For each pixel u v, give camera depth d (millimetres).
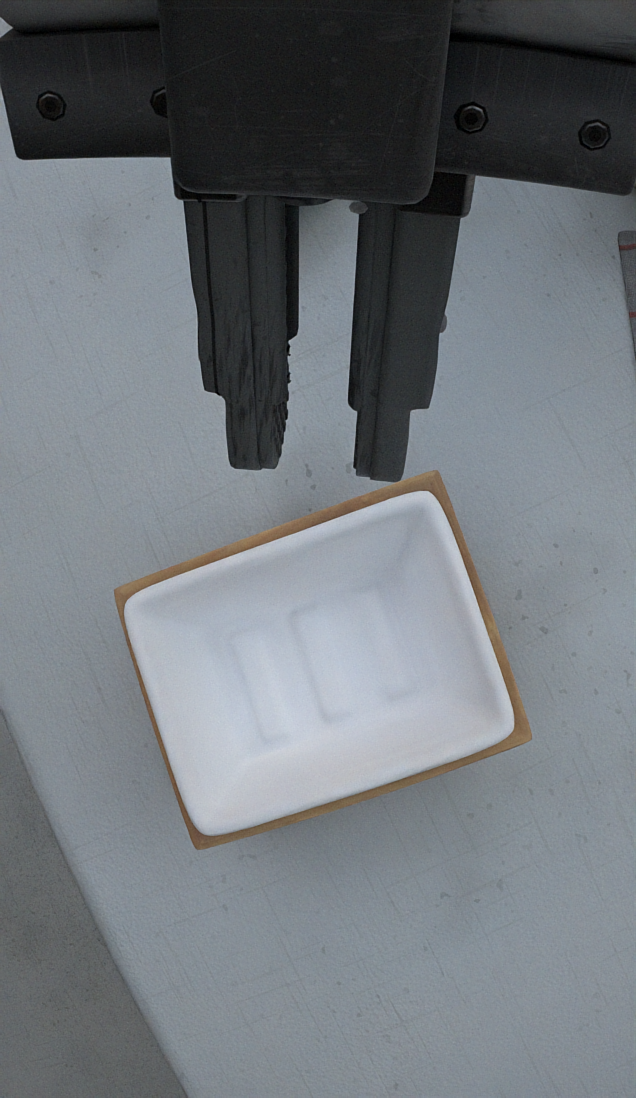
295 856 291
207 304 139
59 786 303
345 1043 280
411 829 287
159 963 291
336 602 277
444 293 132
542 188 308
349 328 310
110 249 325
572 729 285
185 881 294
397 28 70
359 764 249
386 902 285
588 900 277
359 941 285
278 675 276
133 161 329
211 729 266
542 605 291
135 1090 573
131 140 104
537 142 98
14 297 327
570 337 300
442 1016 278
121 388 317
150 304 320
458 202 116
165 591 255
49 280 326
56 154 106
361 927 285
